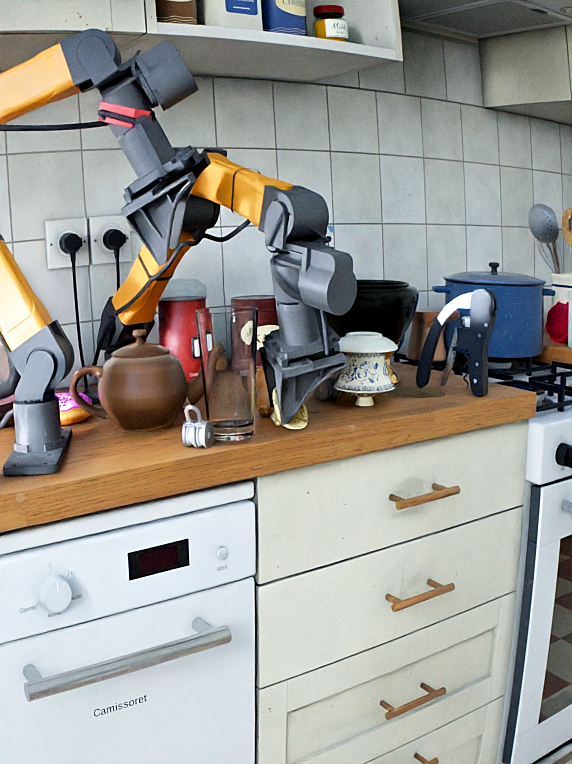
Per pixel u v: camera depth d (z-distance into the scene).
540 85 1.716
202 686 1.176
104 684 1.106
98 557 1.056
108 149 1.531
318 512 1.198
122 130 0.986
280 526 1.174
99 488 1.022
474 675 1.461
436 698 1.426
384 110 1.774
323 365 1.097
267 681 1.228
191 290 1.670
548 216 1.892
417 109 1.813
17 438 1.114
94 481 1.017
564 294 1.960
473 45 1.849
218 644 1.096
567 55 1.615
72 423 1.290
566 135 2.060
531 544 1.424
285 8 1.325
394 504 1.261
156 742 1.164
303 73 1.562
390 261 1.870
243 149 1.648
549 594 1.440
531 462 1.378
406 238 1.877
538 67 1.705
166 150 0.997
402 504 1.210
